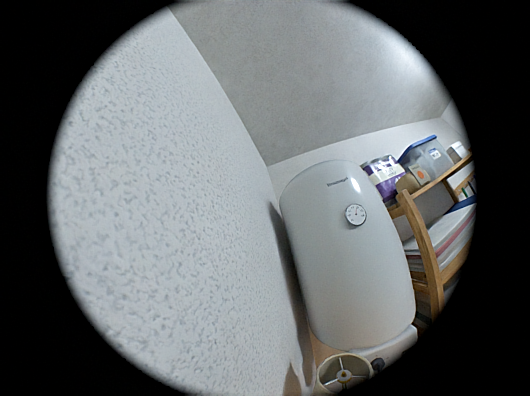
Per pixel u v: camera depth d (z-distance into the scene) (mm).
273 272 256
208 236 113
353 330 129
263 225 320
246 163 377
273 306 178
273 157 935
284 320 192
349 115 618
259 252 225
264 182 601
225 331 66
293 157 966
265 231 318
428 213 345
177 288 57
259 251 227
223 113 311
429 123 442
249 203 274
